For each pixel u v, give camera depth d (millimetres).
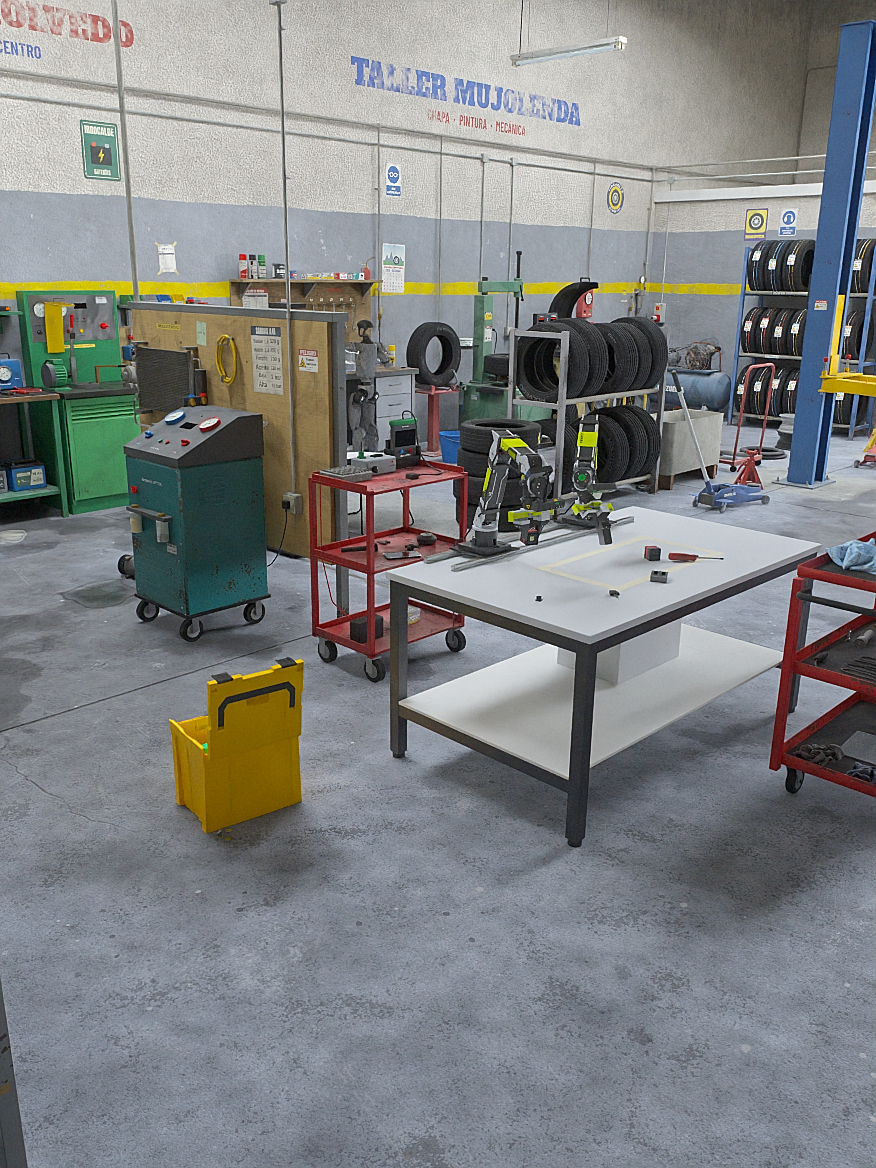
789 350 11168
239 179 8208
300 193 8670
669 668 3905
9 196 6936
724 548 3805
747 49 13288
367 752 3698
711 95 12911
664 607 3129
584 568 3525
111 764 3585
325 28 8488
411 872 2963
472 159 10073
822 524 7187
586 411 12439
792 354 11191
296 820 3235
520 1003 2437
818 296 8081
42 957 2579
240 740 3097
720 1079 2214
